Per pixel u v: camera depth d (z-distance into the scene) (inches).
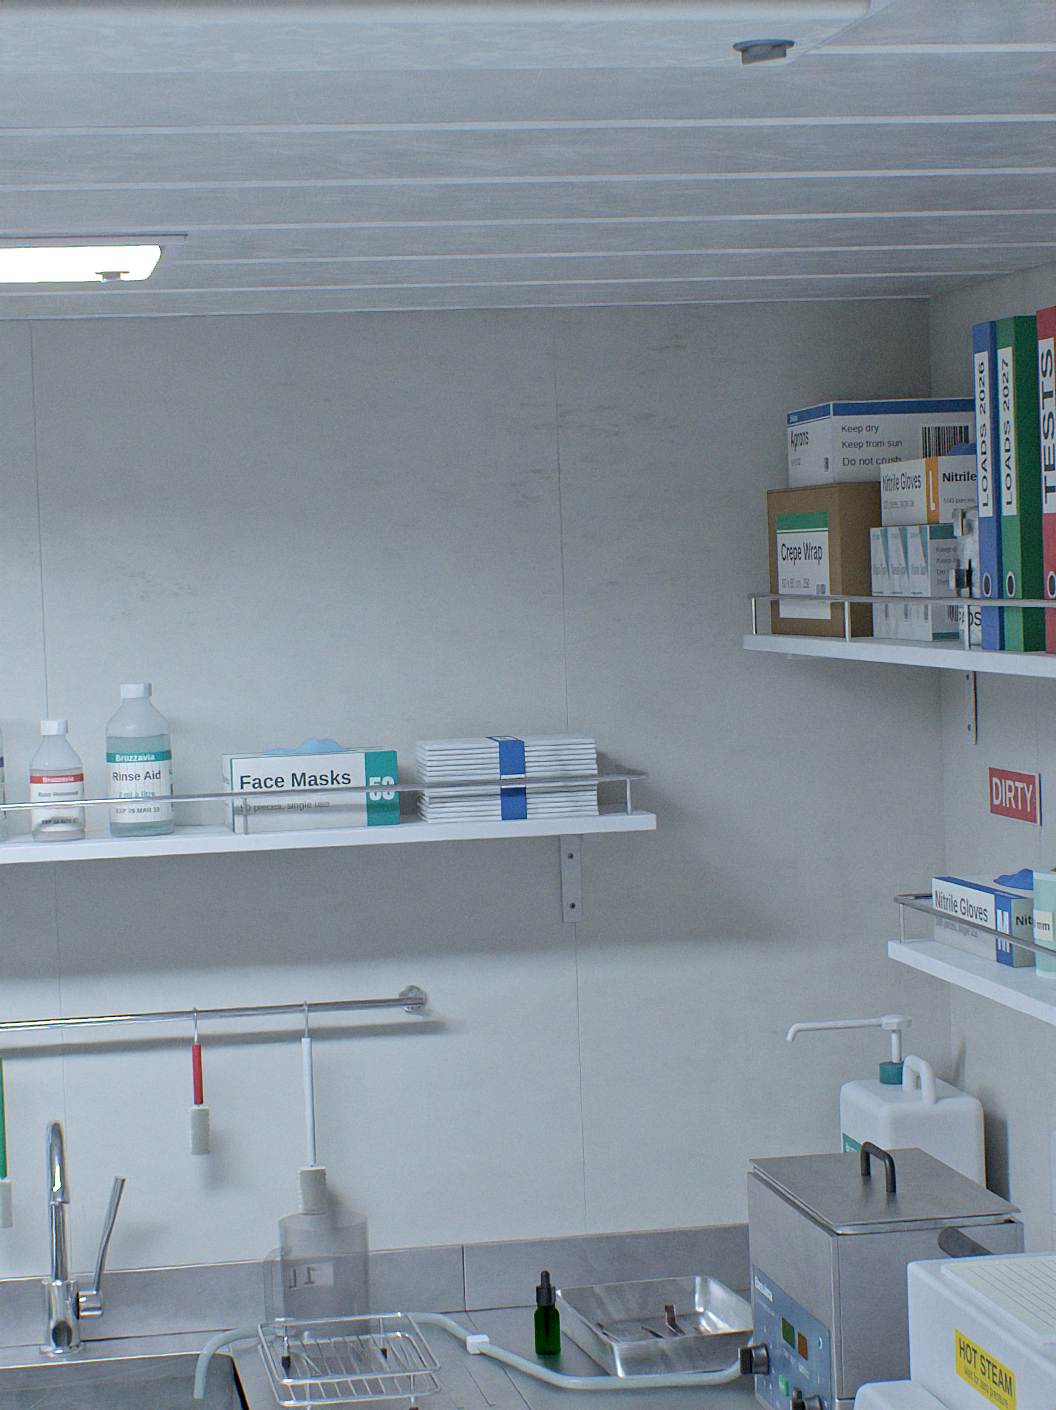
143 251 110.82
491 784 142.69
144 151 88.15
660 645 150.87
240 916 148.02
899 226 116.81
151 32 63.62
